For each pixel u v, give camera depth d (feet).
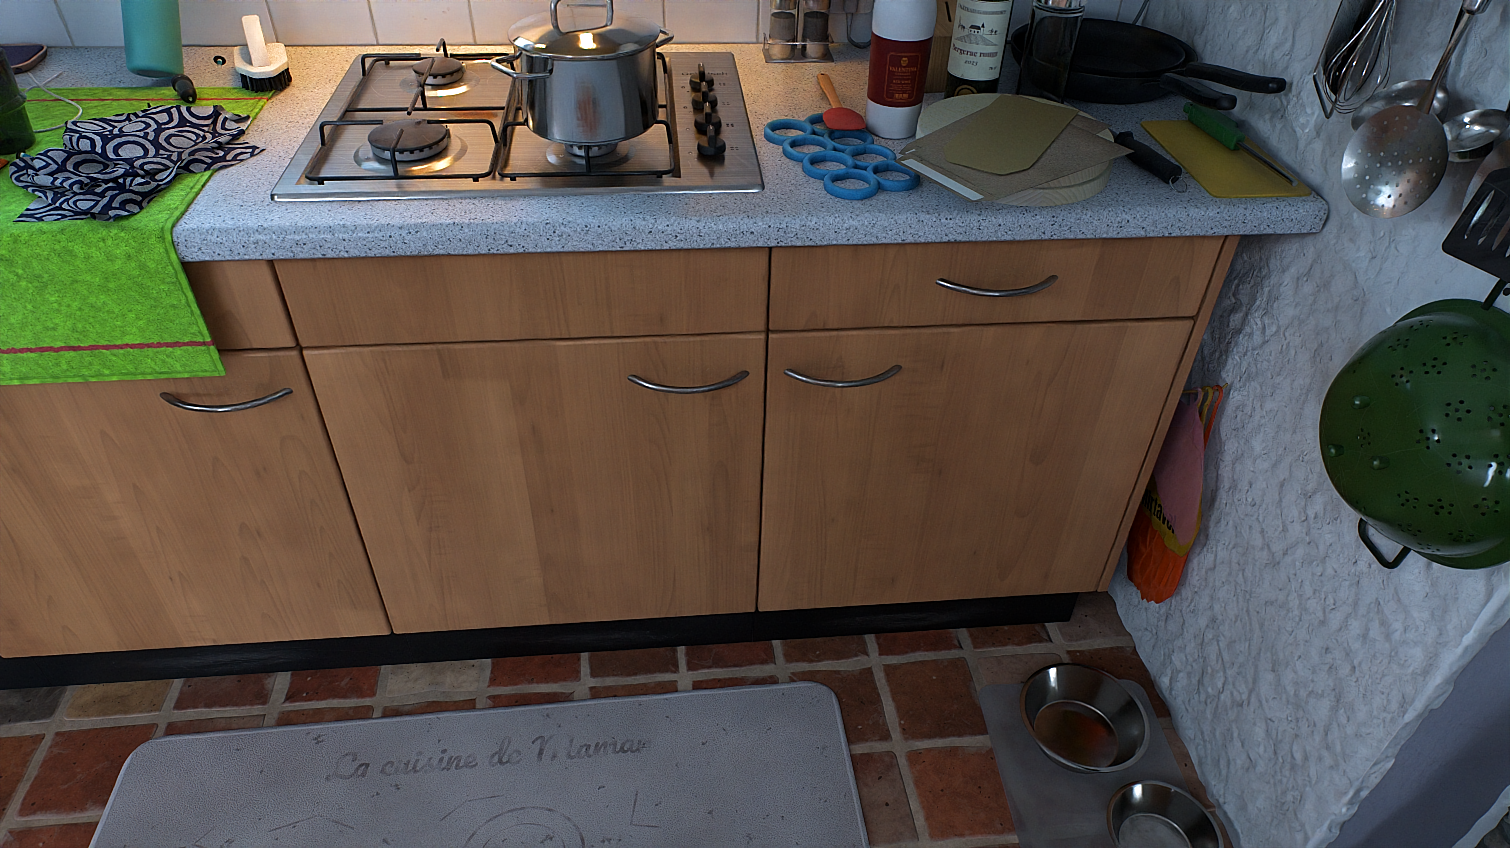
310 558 4.842
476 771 5.151
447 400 4.322
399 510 4.702
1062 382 4.614
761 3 5.227
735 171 4.047
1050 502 5.124
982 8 4.268
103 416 4.193
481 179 3.961
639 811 5.001
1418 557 3.656
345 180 3.879
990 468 4.923
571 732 5.343
